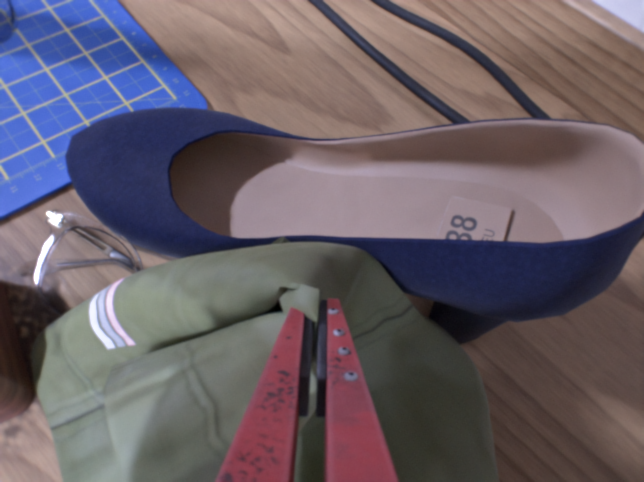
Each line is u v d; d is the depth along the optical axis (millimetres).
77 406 210
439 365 194
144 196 229
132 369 145
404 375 198
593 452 228
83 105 287
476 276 157
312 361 124
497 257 149
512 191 205
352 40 336
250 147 275
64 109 285
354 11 357
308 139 243
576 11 291
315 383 123
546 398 237
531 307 157
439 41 351
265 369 95
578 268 143
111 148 240
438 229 201
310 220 235
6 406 196
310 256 144
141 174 233
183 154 268
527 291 152
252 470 70
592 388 242
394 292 177
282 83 316
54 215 242
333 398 87
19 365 211
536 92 336
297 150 259
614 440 231
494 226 195
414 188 219
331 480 69
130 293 179
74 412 210
